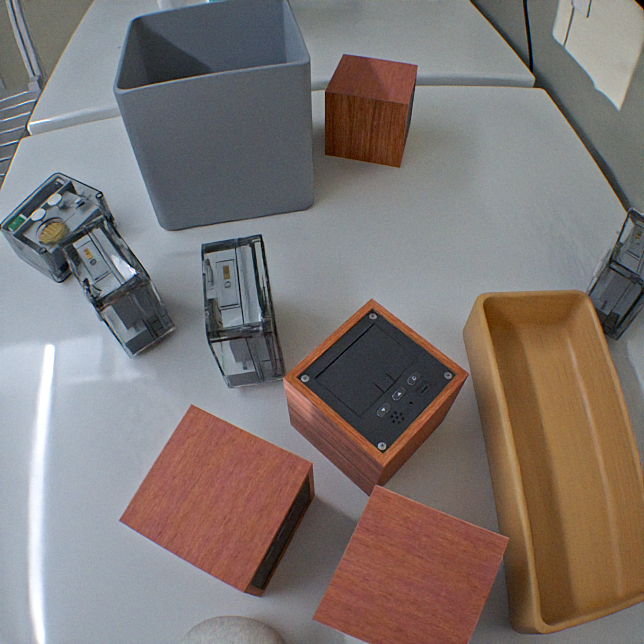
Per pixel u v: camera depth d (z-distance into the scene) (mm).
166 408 385
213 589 317
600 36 573
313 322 422
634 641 271
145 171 409
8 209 508
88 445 370
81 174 529
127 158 538
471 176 509
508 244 461
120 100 346
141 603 310
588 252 456
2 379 400
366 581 247
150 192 431
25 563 321
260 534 260
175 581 319
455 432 370
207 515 266
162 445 370
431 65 626
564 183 506
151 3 776
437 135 544
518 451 354
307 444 369
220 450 285
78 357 410
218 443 287
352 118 478
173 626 303
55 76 657
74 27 1711
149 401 388
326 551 329
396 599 241
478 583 243
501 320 399
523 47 819
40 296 444
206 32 444
